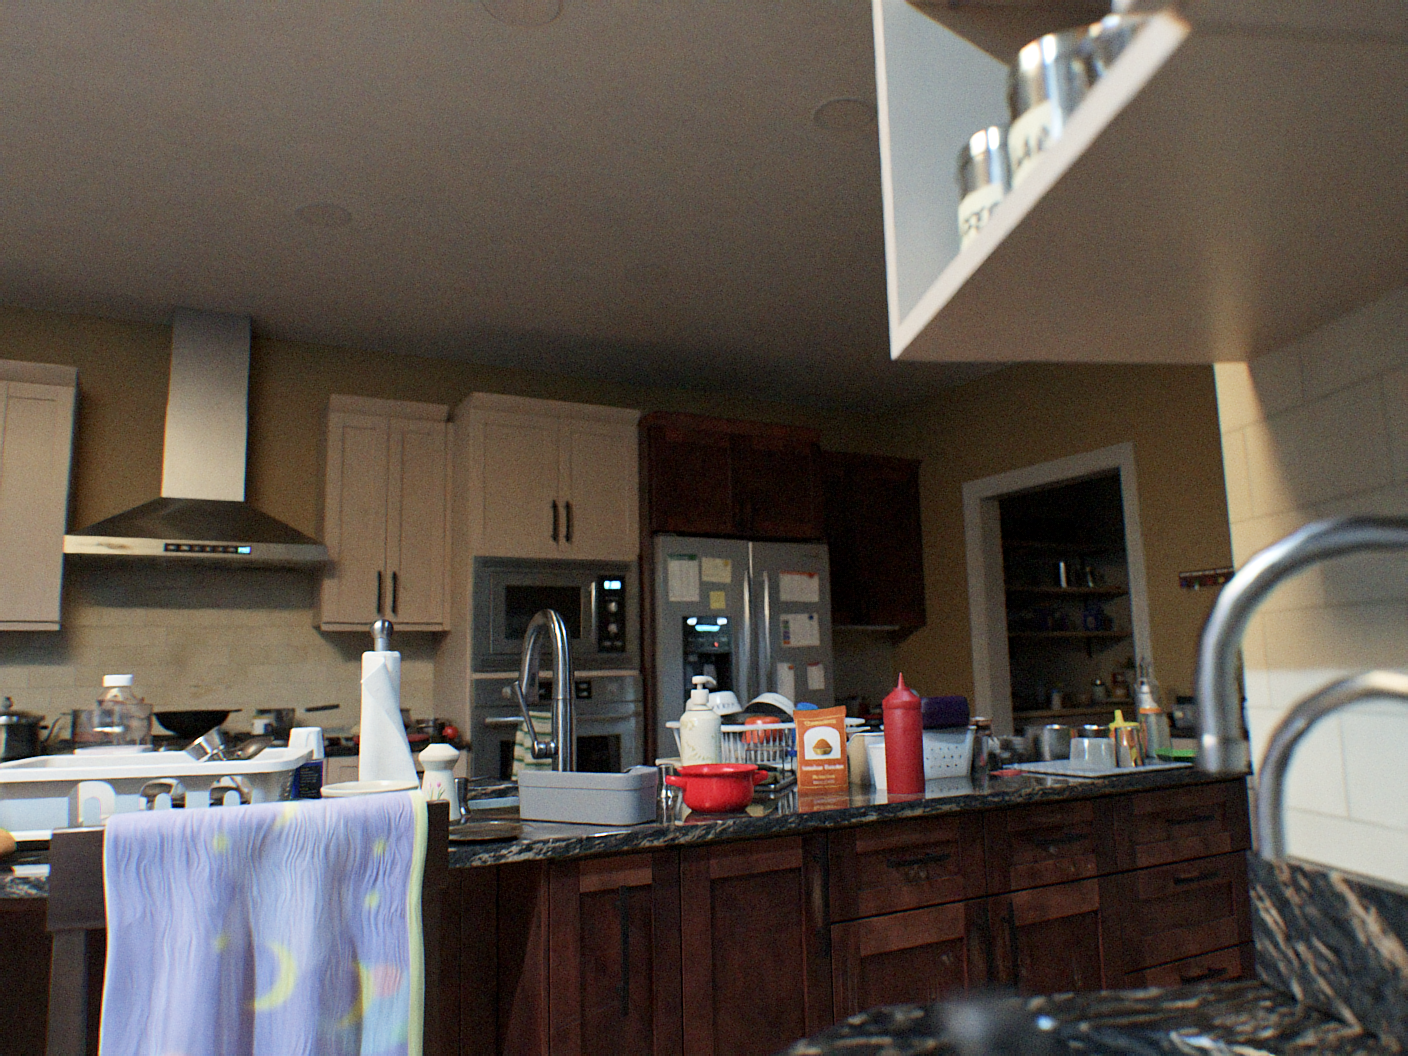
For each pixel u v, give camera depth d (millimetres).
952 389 5602
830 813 1812
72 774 1542
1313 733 733
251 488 4392
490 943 1740
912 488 5779
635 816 1680
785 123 2854
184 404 4075
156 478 4217
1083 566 6831
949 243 779
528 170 3085
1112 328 717
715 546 4588
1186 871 2281
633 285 4027
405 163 3022
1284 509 764
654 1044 1621
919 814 1908
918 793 2008
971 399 5464
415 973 1155
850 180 3199
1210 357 790
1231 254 589
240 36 2397
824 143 2969
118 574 4096
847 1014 1800
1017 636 6368
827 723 2105
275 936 1096
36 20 2309
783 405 5829
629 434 4641
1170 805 2285
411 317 4320
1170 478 4350
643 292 4104
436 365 4870
